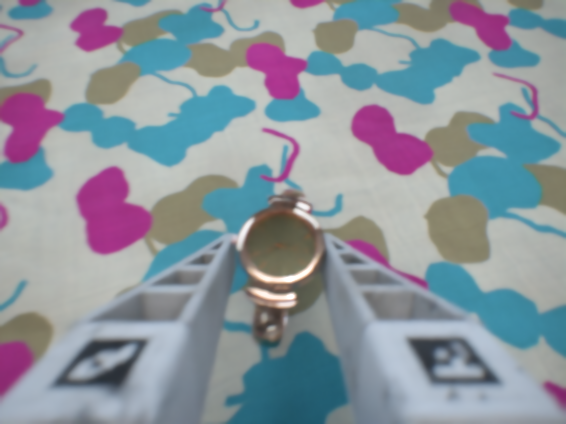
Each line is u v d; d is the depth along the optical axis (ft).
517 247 0.529
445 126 0.650
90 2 0.858
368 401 0.209
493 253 0.524
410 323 0.216
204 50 0.765
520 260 0.519
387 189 0.582
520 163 0.606
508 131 0.643
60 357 0.186
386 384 0.176
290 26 0.805
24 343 0.467
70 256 0.528
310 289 0.499
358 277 0.318
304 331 0.471
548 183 0.585
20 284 0.507
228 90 0.702
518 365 0.181
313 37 0.784
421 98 0.686
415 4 0.843
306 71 0.728
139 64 0.743
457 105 0.676
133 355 0.186
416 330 0.208
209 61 0.747
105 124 0.659
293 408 0.426
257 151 0.625
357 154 0.619
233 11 0.822
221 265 0.337
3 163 0.616
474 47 0.762
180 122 0.660
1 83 0.717
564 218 0.553
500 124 0.651
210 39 0.784
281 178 0.595
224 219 0.557
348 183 0.589
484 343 0.197
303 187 0.586
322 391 0.435
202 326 0.251
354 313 0.247
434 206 0.565
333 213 0.561
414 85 0.705
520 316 0.479
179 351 0.197
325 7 0.839
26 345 0.465
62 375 0.172
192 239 0.540
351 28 0.799
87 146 0.633
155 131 0.650
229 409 0.427
